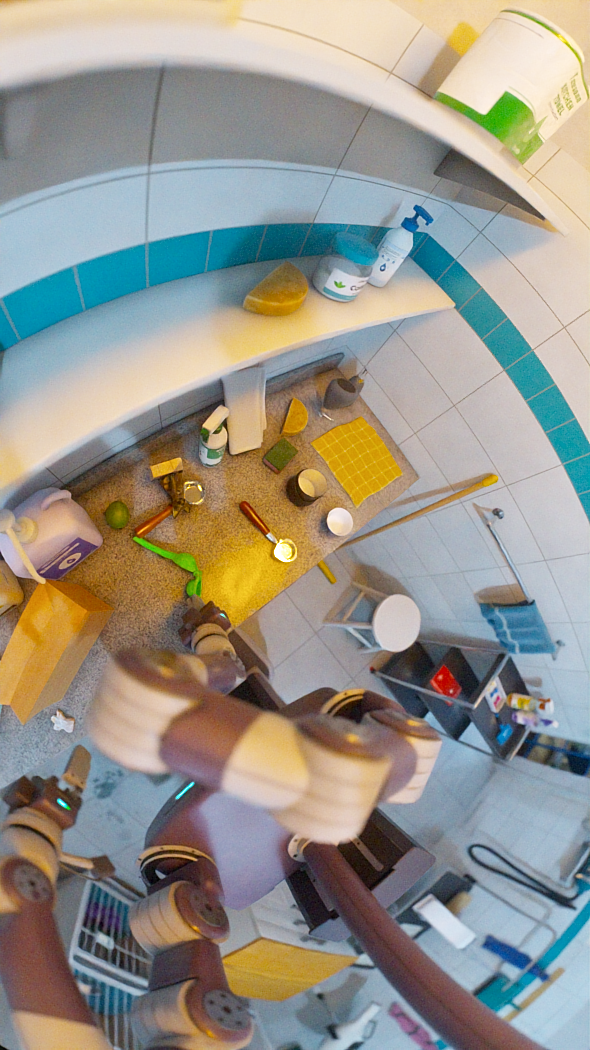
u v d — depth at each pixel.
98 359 0.312
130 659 0.203
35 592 0.458
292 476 0.941
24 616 0.437
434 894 0.919
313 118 0.198
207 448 0.740
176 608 0.743
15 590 0.567
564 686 0.982
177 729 0.181
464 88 0.107
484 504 0.951
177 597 0.751
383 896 0.233
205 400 0.799
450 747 1.856
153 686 0.191
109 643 0.662
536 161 0.266
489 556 1.045
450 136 0.098
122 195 0.202
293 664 1.666
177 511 0.767
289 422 0.951
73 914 0.437
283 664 1.648
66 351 0.299
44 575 0.552
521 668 1.174
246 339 0.389
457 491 1.018
